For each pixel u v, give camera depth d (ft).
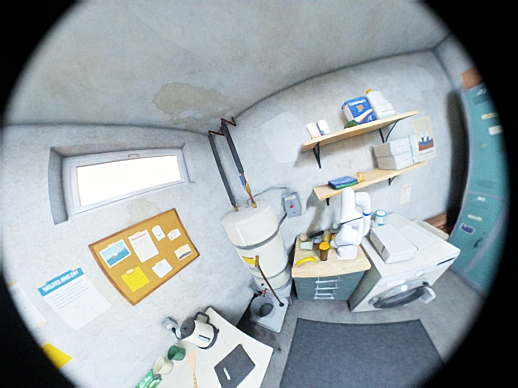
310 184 2.397
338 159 1.783
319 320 0.935
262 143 2.729
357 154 1.418
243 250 2.053
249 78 1.269
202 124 2.497
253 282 2.885
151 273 0.817
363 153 1.301
